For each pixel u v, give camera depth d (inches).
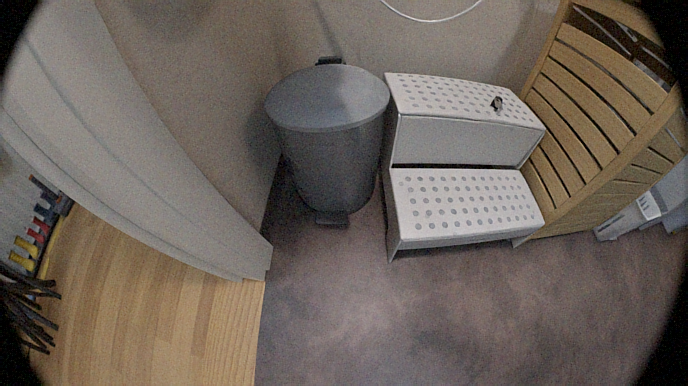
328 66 13.46
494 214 12.83
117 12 2.55
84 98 2.44
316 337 13.18
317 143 11.37
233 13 8.99
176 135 6.92
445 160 15.46
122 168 4.36
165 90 5.85
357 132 11.22
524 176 15.33
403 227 12.86
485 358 10.63
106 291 13.63
